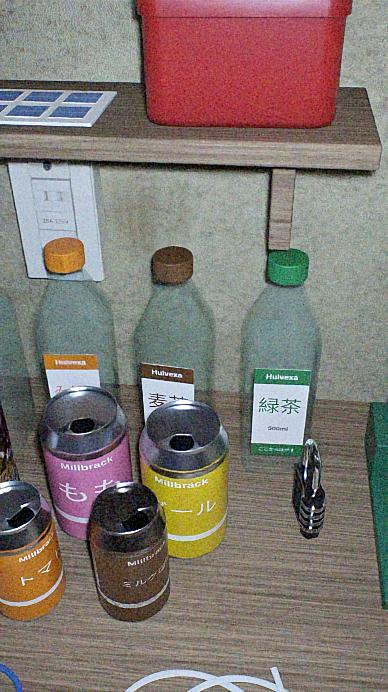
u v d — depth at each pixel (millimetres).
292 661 463
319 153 409
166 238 606
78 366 556
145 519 487
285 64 402
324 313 631
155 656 468
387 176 546
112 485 458
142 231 605
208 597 504
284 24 389
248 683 451
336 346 651
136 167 569
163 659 466
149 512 444
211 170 562
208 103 420
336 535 549
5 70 535
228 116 423
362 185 553
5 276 653
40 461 621
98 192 572
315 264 602
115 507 447
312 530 537
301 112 418
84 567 527
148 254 618
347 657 465
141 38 508
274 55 399
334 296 619
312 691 447
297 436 570
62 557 535
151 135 423
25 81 530
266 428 568
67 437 476
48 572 464
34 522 439
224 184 568
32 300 666
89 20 505
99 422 490
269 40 395
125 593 456
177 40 400
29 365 717
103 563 444
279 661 464
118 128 435
